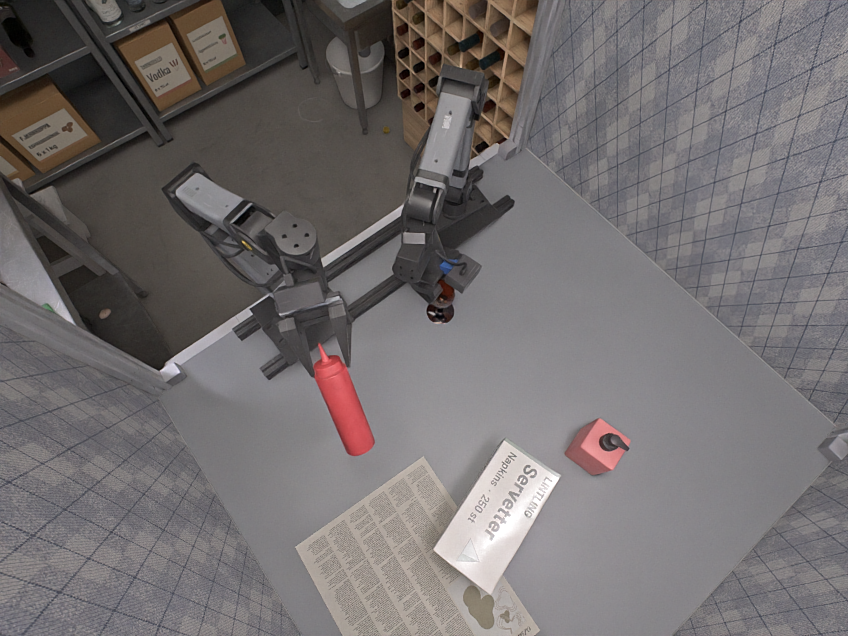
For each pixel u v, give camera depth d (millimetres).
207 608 718
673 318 1226
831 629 693
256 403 1150
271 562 1023
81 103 2356
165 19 2192
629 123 1079
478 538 919
